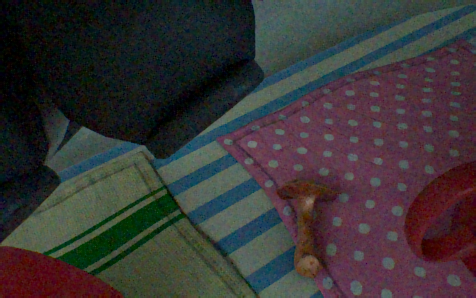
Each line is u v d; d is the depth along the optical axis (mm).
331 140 315
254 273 244
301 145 313
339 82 362
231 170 300
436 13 433
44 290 161
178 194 288
